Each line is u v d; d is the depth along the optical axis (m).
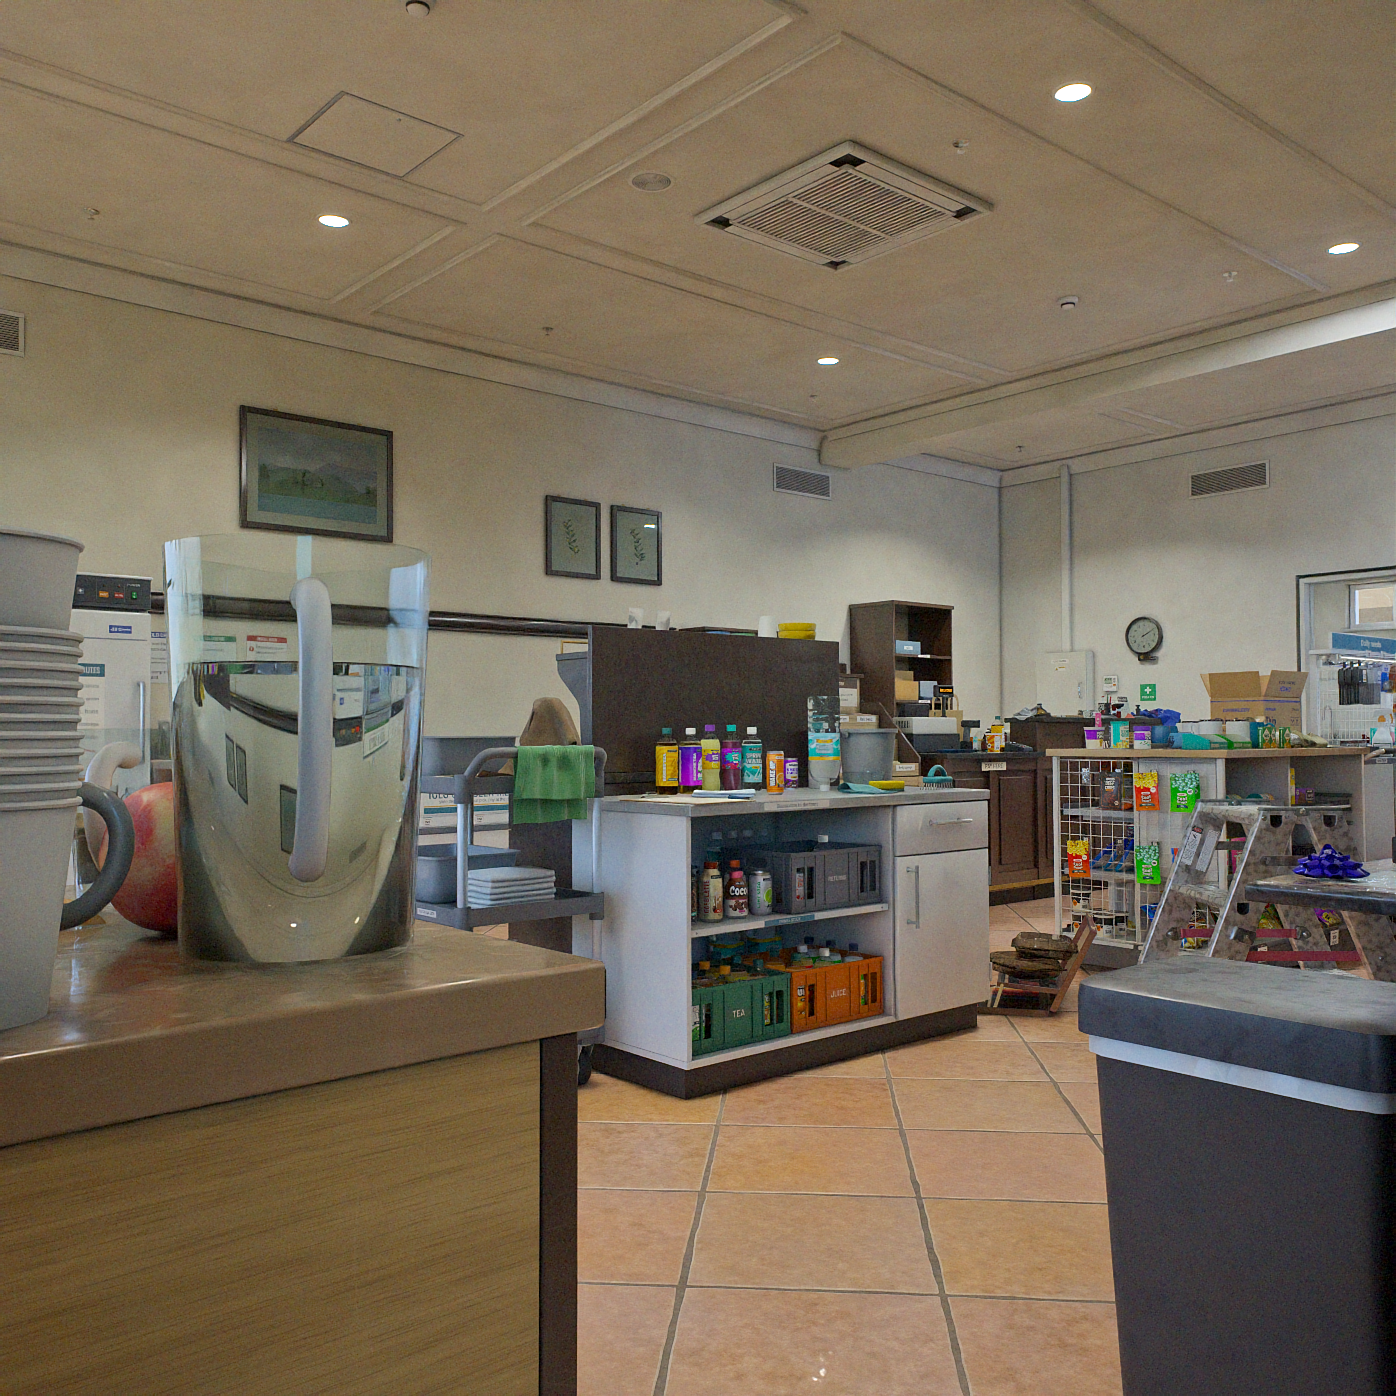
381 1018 0.494
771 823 4.201
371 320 6.733
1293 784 5.233
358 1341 0.490
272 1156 0.470
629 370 7.651
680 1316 2.086
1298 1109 1.543
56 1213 0.422
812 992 3.805
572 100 4.428
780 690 4.311
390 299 6.369
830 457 9.199
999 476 10.669
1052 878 7.280
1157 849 4.794
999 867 6.994
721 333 6.959
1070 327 6.908
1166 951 3.601
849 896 3.750
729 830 4.076
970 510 10.468
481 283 6.187
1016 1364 1.930
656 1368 1.918
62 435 5.916
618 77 4.277
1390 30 4.064
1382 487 8.427
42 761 0.449
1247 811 3.346
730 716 4.156
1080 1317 2.084
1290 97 4.466
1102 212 5.403
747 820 4.130
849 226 5.435
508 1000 0.532
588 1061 3.428
